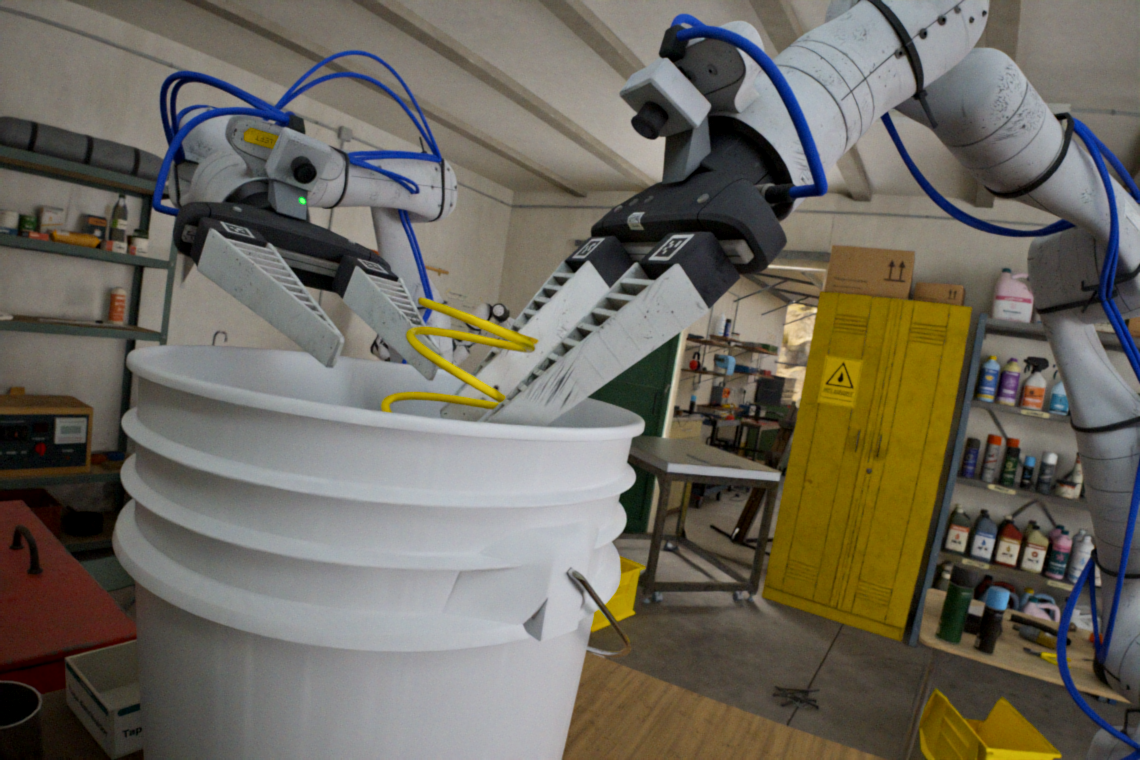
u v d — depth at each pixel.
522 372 0.353
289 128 0.440
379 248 0.851
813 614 3.504
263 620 0.244
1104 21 1.557
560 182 4.561
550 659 0.315
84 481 2.574
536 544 0.278
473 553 0.268
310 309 0.328
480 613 0.271
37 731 0.405
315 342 0.324
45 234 2.329
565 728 0.363
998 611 1.463
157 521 0.272
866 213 3.751
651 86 0.302
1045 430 3.231
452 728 0.280
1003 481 3.031
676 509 5.447
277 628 0.243
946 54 0.337
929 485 3.178
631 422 0.376
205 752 0.270
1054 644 1.536
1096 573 2.780
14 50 2.293
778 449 4.824
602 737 0.811
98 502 2.995
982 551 3.074
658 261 0.287
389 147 4.137
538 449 0.276
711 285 0.279
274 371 0.464
